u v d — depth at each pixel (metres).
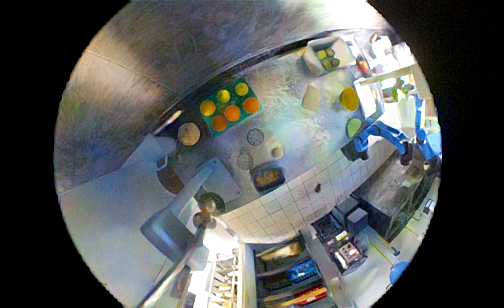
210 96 0.524
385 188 1.179
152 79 0.256
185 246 0.194
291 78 0.523
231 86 0.516
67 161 0.153
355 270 0.883
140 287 0.306
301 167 0.624
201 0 0.114
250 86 0.532
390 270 0.528
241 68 0.475
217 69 0.422
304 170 0.628
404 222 0.829
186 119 0.558
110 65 0.118
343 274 0.900
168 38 0.167
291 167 0.623
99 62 0.091
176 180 0.942
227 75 0.478
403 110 1.344
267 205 1.668
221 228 1.754
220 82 0.510
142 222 0.625
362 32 0.367
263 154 0.605
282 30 0.315
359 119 0.568
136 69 0.184
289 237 1.842
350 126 0.556
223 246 1.861
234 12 0.178
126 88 0.208
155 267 0.489
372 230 1.219
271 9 0.197
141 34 0.114
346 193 1.685
